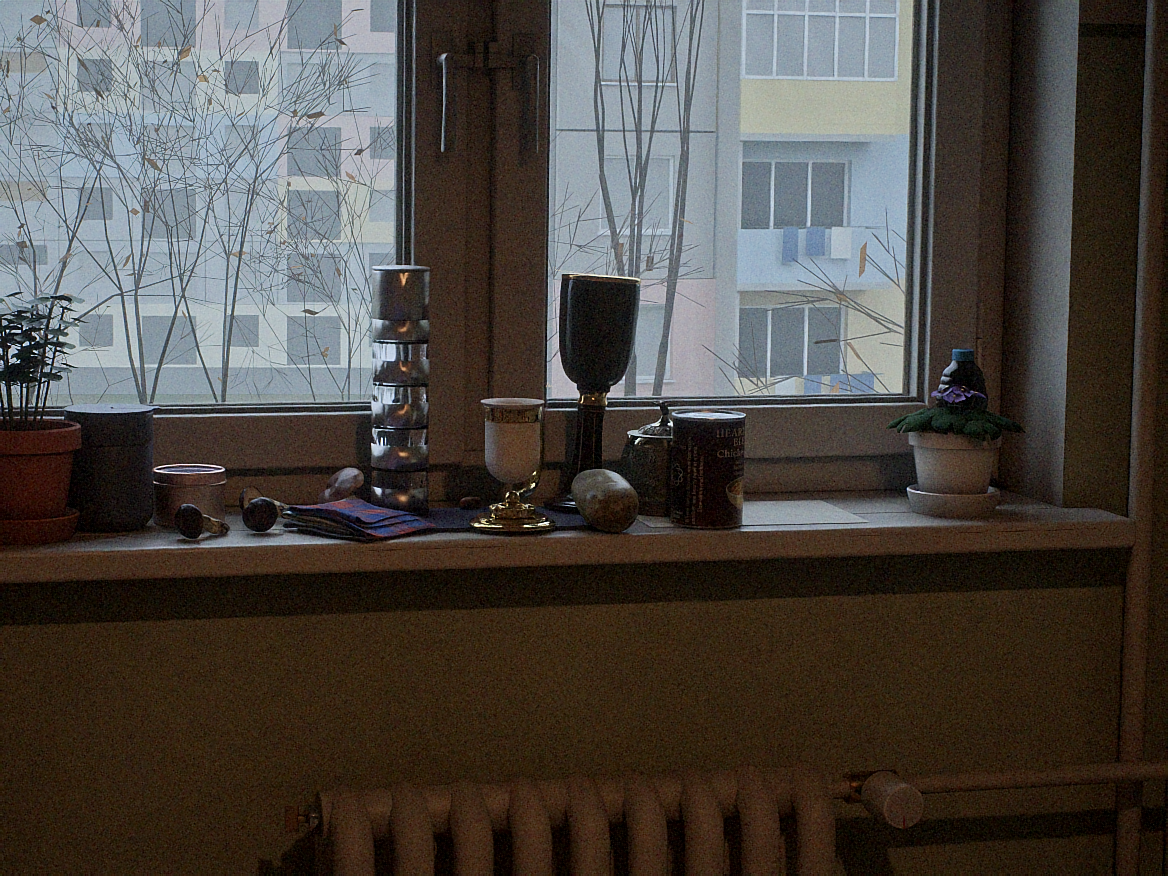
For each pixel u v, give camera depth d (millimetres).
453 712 2904
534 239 3014
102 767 2810
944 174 3135
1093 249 3040
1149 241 2995
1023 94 3142
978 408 2998
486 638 2904
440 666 2894
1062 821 3111
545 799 2801
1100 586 3090
